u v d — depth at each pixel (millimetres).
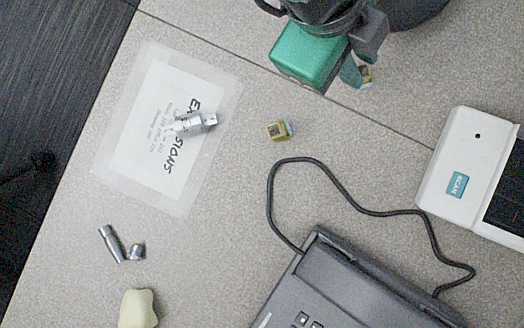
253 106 757
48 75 1564
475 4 719
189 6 761
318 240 728
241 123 760
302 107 750
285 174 756
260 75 754
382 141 740
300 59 505
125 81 776
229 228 768
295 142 753
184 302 780
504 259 728
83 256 794
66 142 1566
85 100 1555
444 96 728
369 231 747
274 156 757
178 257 778
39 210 1584
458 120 672
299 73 505
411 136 736
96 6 1540
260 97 756
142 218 781
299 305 729
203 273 775
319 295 713
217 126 764
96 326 796
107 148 783
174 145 770
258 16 751
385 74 736
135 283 787
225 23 757
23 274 806
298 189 755
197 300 777
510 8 714
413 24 707
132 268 786
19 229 1594
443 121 730
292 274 725
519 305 728
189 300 779
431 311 671
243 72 757
